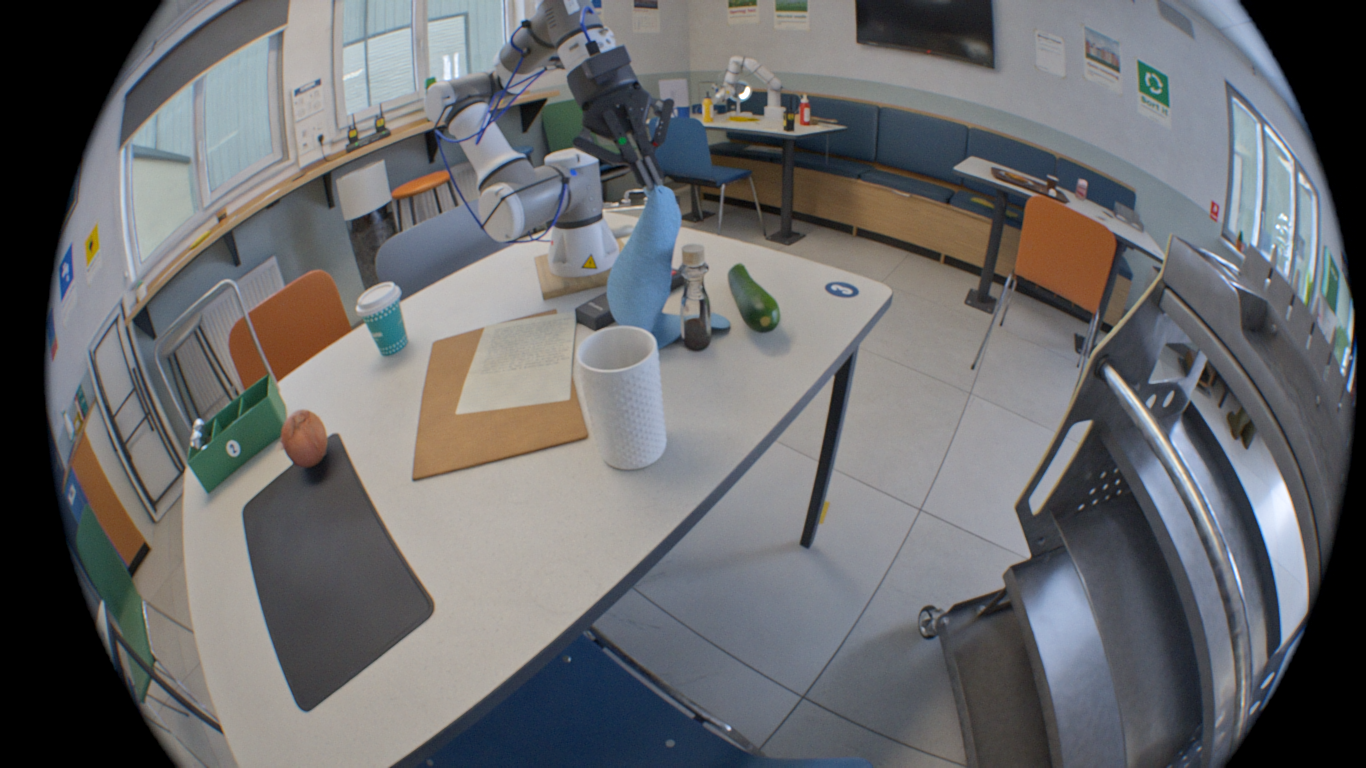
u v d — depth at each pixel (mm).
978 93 2154
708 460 465
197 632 175
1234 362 189
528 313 715
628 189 3500
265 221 1426
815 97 2892
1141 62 1091
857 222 2853
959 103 2287
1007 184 1609
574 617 329
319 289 876
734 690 873
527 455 473
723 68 3230
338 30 1268
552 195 649
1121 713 241
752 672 908
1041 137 2017
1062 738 364
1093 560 510
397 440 488
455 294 796
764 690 868
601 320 657
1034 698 606
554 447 483
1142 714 231
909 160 2701
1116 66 1283
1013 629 773
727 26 2965
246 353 730
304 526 364
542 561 371
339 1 1136
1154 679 270
